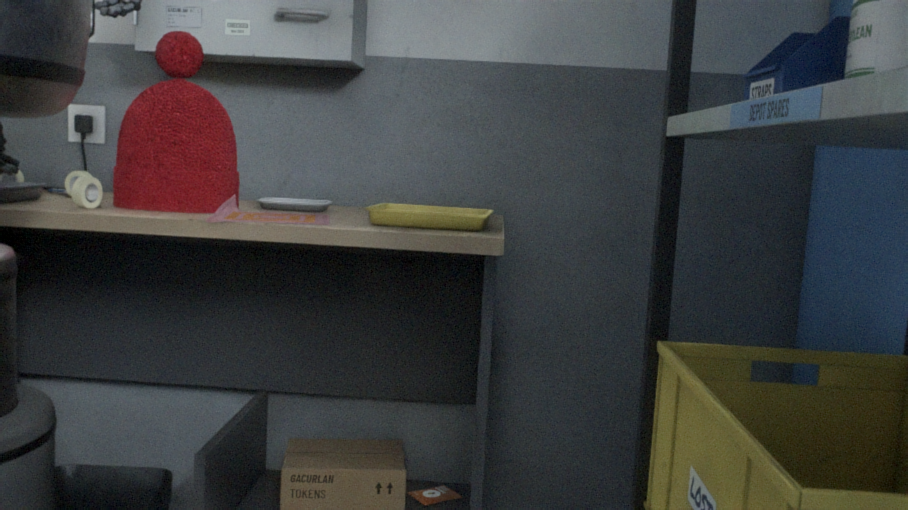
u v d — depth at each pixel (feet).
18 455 3.309
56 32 3.199
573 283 6.280
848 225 5.427
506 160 6.203
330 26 5.597
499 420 6.429
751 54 6.026
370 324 6.242
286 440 6.539
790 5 5.973
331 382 6.309
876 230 5.021
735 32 6.014
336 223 4.861
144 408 6.572
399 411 6.463
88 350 6.383
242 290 6.265
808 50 3.489
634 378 6.336
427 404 6.445
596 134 6.147
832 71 3.496
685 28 4.069
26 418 3.411
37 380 6.593
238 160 6.310
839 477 4.250
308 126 6.253
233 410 6.534
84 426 6.615
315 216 5.199
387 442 5.971
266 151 6.291
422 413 6.455
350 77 6.195
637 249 6.225
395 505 5.495
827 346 5.648
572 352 6.339
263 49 5.638
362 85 6.197
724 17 6.007
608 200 6.196
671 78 4.099
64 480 6.155
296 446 5.793
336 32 5.600
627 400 6.358
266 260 6.230
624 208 6.196
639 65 6.077
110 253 6.288
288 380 6.325
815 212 6.006
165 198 4.985
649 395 4.282
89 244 6.289
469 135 6.197
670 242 4.189
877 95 1.817
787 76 3.502
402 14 6.126
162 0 5.637
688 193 6.159
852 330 5.271
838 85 2.033
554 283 6.287
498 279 6.306
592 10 6.051
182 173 4.974
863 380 4.189
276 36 5.624
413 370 6.264
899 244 4.723
